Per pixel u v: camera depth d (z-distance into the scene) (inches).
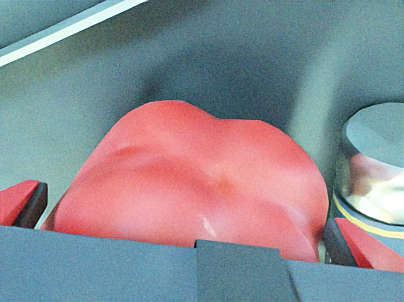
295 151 4.55
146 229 3.53
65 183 6.99
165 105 4.59
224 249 2.10
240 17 5.07
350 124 5.32
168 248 2.12
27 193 4.09
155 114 4.41
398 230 5.14
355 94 5.63
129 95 5.85
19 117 6.20
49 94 5.92
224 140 4.45
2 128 6.35
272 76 5.53
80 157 6.61
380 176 4.78
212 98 5.80
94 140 6.38
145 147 4.18
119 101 5.92
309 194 4.36
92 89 5.82
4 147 6.58
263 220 3.96
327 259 6.62
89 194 3.85
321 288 2.02
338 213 5.70
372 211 5.14
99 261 1.97
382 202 4.99
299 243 3.95
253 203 4.05
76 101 5.96
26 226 3.91
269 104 5.80
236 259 2.04
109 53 5.47
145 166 3.94
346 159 5.14
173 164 4.00
